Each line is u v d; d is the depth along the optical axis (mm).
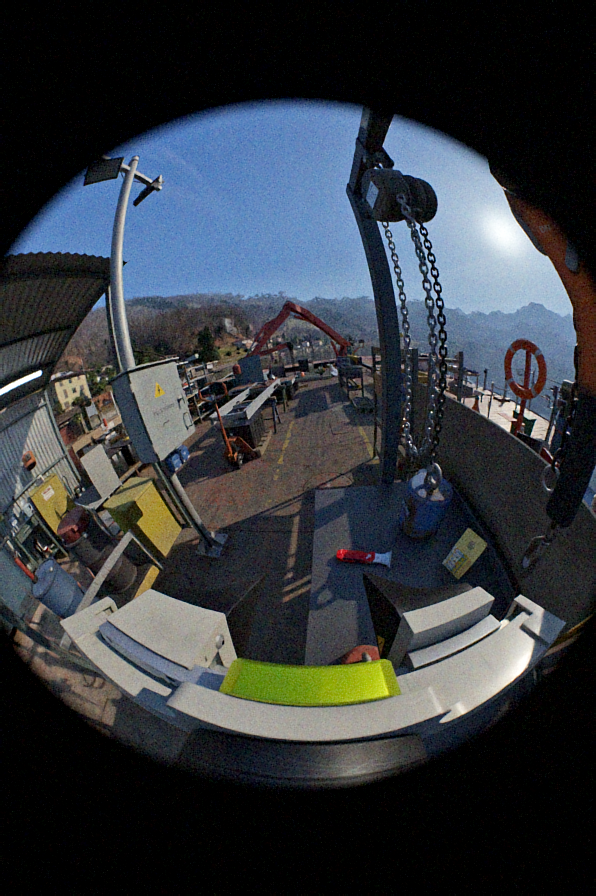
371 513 672
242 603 66
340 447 2780
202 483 2499
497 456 410
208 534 1491
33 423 1106
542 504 199
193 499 2204
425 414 842
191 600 57
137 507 1255
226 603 59
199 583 1204
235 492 2236
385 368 592
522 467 293
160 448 900
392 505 680
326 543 598
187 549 1522
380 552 520
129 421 797
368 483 2000
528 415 1473
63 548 1251
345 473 2231
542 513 193
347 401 4708
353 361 4963
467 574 341
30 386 917
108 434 2417
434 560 431
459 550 348
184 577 1246
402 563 463
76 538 672
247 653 722
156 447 869
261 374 6083
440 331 292
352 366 4743
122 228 367
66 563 1053
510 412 2760
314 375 8563
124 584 920
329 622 362
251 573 1287
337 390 5884
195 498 2219
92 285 650
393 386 611
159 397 901
